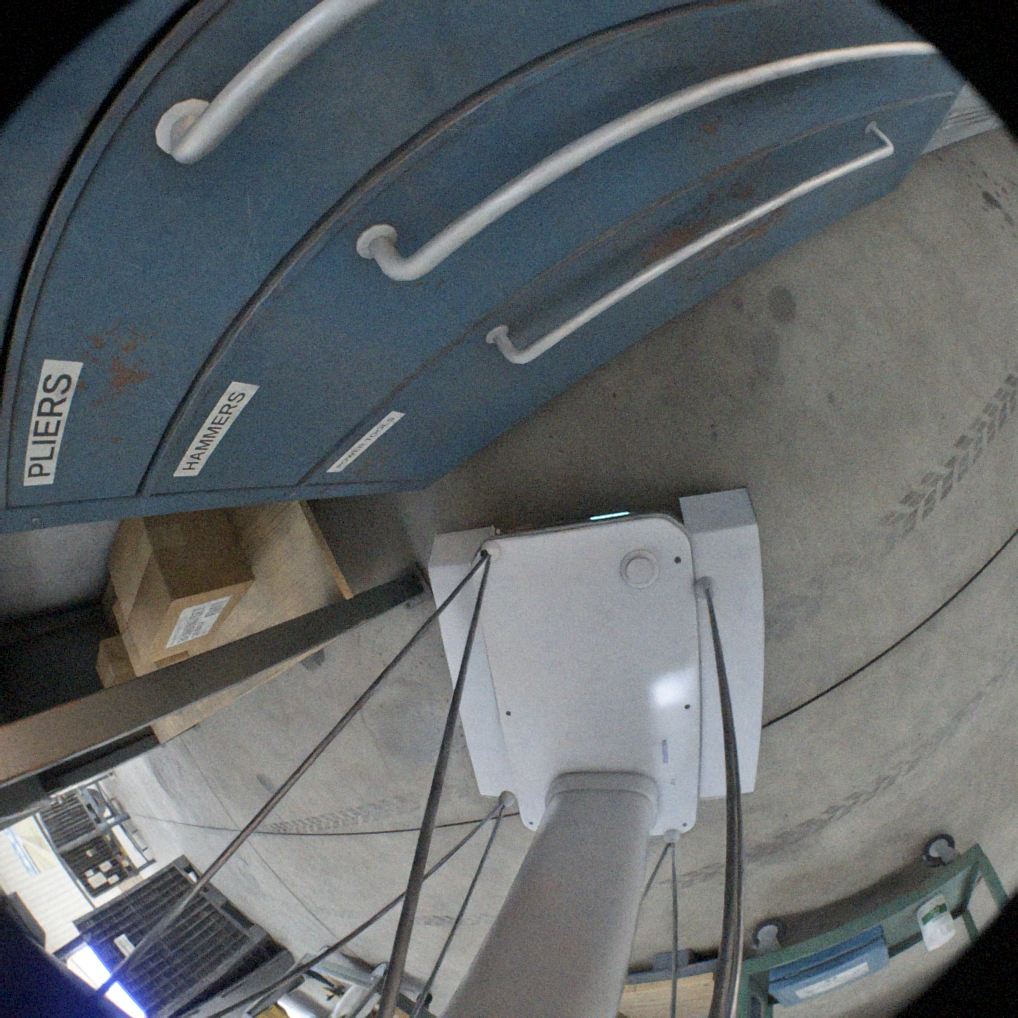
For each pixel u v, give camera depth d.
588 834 0.417
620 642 0.514
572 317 0.314
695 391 0.651
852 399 0.548
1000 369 0.383
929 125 0.149
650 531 0.490
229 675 0.412
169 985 0.826
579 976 0.210
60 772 0.712
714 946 0.685
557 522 0.622
